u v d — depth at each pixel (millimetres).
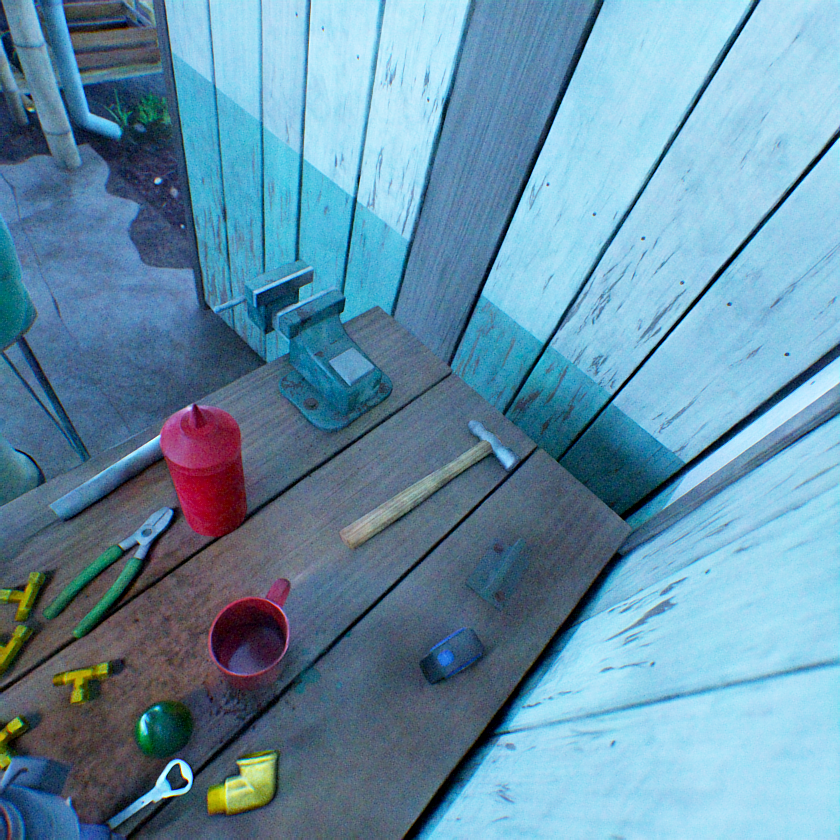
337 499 743
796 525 384
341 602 664
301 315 752
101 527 645
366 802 552
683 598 461
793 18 523
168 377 1791
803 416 531
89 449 1582
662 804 263
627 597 625
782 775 213
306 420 804
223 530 661
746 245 714
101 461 691
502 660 670
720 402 798
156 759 530
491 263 968
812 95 545
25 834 342
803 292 647
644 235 744
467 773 589
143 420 1679
